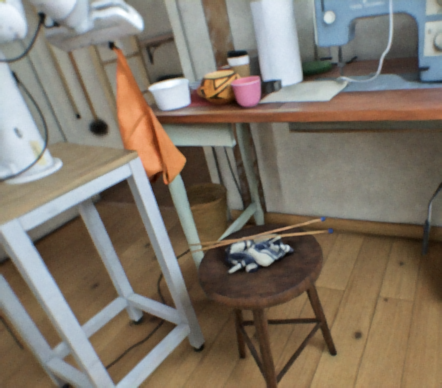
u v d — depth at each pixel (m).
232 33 1.502
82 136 2.519
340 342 1.254
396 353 1.190
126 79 0.912
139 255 1.861
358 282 1.488
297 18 1.387
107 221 2.213
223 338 1.336
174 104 1.098
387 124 1.000
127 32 0.817
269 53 1.121
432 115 0.810
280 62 1.129
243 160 1.691
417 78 1.032
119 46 0.877
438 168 1.488
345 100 0.944
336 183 1.687
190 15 1.526
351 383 1.122
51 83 2.296
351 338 1.262
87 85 2.521
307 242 0.956
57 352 1.196
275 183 1.806
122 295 1.378
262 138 1.703
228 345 1.307
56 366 1.148
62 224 2.228
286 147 1.683
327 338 1.161
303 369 1.185
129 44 2.813
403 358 1.171
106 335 1.426
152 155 0.981
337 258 1.634
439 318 1.284
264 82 1.155
